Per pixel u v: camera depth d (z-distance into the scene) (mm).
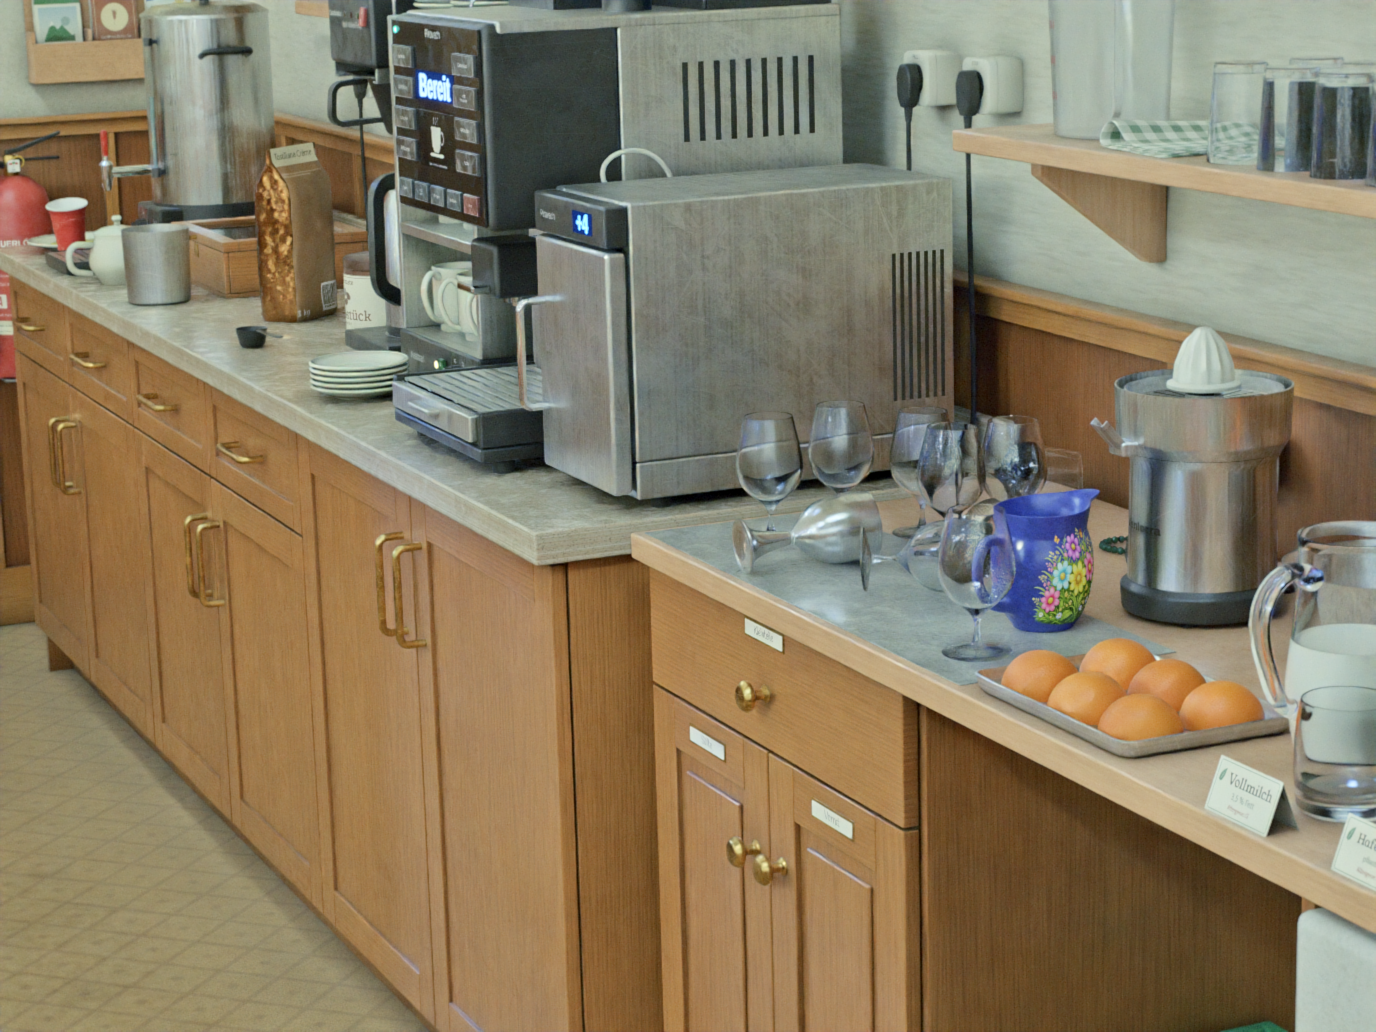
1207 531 2957
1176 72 3367
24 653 6548
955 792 2965
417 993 4182
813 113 3883
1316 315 3178
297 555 4481
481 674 3799
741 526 3238
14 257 6040
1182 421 2926
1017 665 2749
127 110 6694
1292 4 3154
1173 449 2937
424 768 4037
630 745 3597
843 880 3107
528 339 4234
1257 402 2924
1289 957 3175
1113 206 3385
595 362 3555
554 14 3792
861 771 3033
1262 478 2967
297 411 4306
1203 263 3361
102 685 5833
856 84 4075
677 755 3475
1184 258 3395
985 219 3796
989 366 3818
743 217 3550
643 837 3627
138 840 5278
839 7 3870
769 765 3236
